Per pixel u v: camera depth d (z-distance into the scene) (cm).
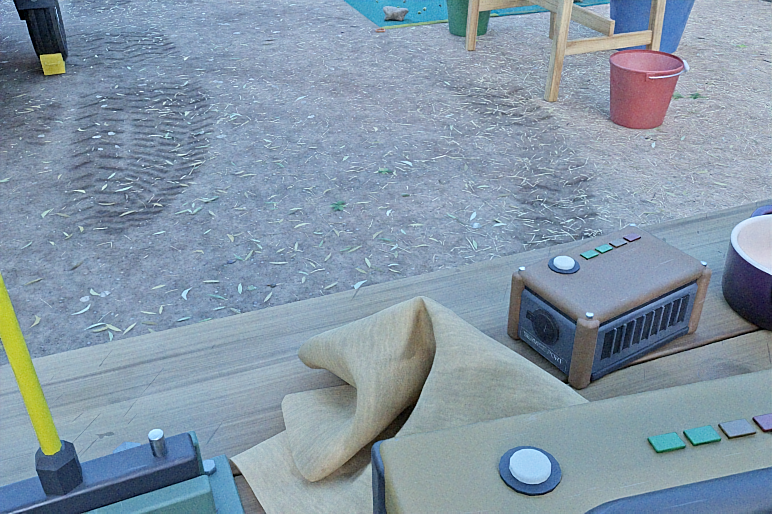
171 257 225.7
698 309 51.5
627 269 49.5
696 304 51.1
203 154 290.2
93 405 47.6
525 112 322.8
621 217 242.9
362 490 38.3
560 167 275.4
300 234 236.3
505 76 363.7
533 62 381.6
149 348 52.4
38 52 373.6
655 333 50.1
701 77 357.7
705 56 385.2
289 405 46.8
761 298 51.8
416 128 309.0
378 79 362.5
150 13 479.0
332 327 54.1
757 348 51.5
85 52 407.7
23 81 368.1
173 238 235.6
